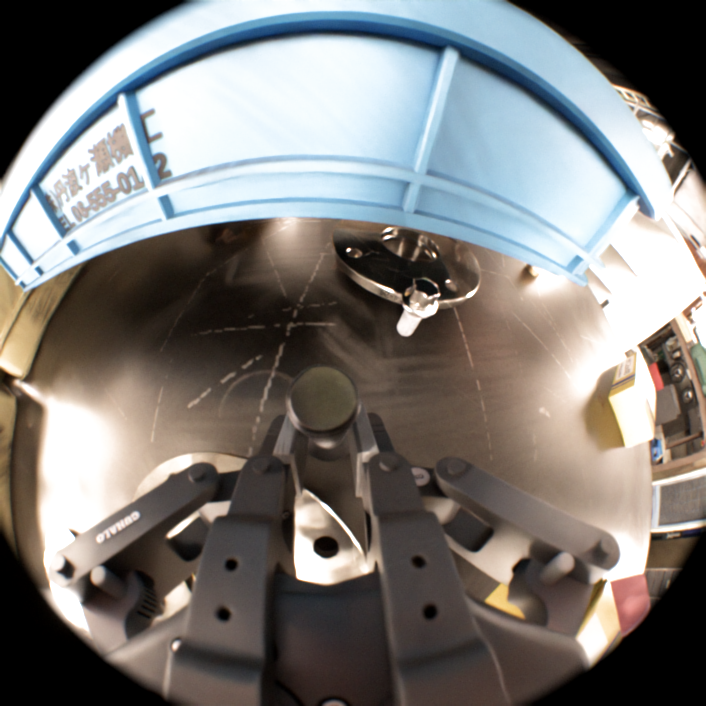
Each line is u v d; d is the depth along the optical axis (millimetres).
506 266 243
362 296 180
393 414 136
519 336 182
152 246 205
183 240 209
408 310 132
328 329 161
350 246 183
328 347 154
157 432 109
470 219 70
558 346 186
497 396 149
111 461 88
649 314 317
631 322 418
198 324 153
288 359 147
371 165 51
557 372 168
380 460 55
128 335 139
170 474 86
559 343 189
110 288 165
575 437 135
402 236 222
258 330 155
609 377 180
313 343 154
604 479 110
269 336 154
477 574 84
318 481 113
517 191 52
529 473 120
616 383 163
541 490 112
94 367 118
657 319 285
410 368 153
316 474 115
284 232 218
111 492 77
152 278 175
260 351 147
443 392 146
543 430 137
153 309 155
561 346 187
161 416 115
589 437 135
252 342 150
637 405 113
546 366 169
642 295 320
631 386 123
